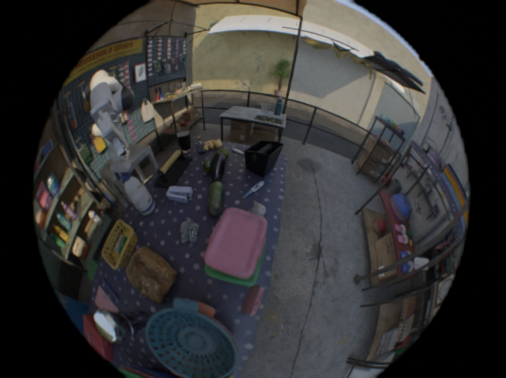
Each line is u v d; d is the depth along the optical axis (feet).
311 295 2.961
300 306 2.765
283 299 2.910
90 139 1.955
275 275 3.340
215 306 0.953
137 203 1.226
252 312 0.854
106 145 2.826
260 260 1.063
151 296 0.747
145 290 0.739
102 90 0.422
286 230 4.262
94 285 0.600
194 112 6.723
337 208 5.038
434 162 1.103
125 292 0.778
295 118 11.648
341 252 3.827
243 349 0.682
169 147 6.665
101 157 2.749
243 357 0.615
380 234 3.691
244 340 0.752
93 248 2.185
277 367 1.448
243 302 1.010
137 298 0.794
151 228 1.338
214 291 1.047
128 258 1.028
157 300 0.771
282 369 1.376
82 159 1.717
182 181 1.845
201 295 1.001
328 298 2.857
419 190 3.716
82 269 1.345
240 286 1.108
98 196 2.948
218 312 0.919
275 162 2.133
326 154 7.755
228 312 0.931
